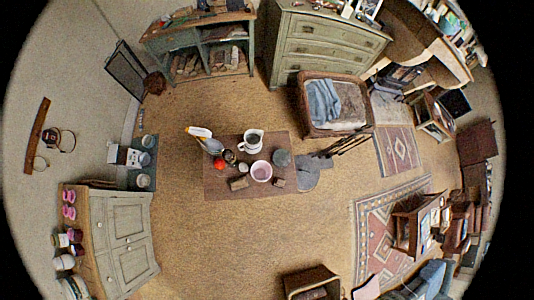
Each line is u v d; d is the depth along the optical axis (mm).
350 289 973
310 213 1240
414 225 806
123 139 1293
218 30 1076
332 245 1144
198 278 1054
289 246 1158
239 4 824
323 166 1338
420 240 684
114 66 1023
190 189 1296
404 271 927
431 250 931
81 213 461
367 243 1118
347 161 1372
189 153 1390
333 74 1179
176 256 1110
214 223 1216
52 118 408
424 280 599
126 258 694
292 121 1487
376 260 1045
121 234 735
